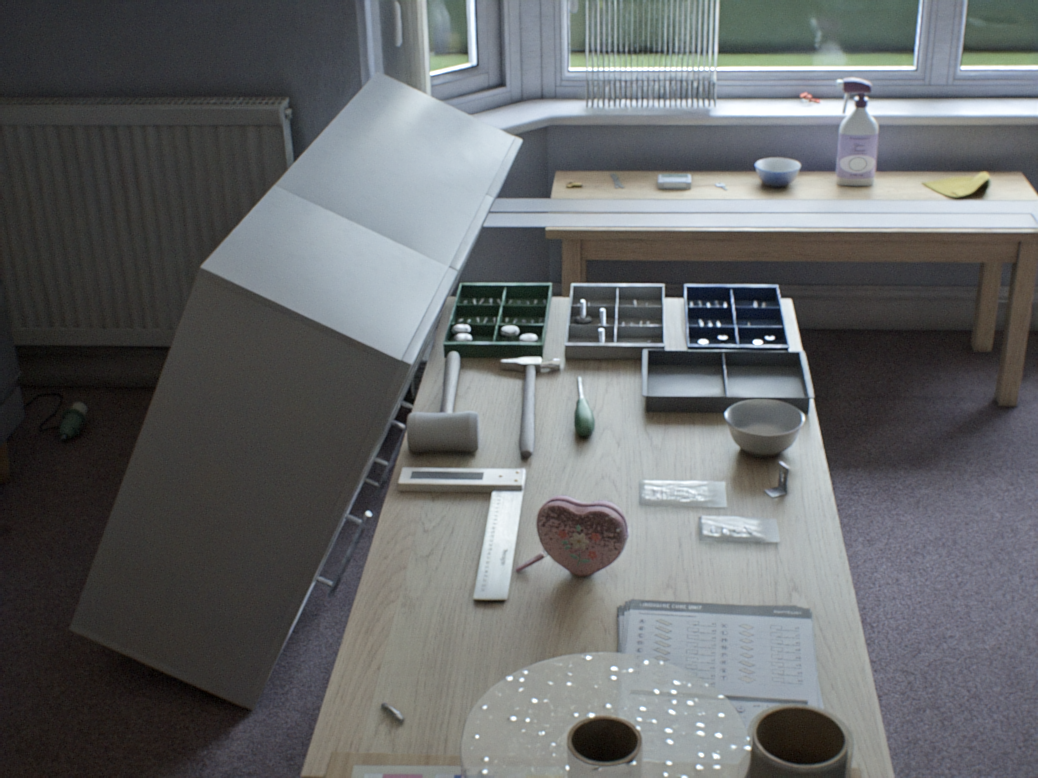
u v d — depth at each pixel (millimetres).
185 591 2509
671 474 2044
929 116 3698
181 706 2623
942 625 2787
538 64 3859
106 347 3729
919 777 2419
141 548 2482
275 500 2400
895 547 3029
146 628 2557
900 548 3025
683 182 3628
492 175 3023
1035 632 2761
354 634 1729
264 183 3419
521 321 2511
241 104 3388
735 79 3846
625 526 1782
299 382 2296
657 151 3822
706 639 1690
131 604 2539
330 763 1408
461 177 2946
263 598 2492
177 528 2453
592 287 2579
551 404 2239
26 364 3762
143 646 2576
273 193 2538
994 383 3679
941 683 2634
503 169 3071
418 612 1765
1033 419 3506
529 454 2085
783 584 1801
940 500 3189
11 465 3417
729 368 2332
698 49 3758
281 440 2348
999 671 2660
